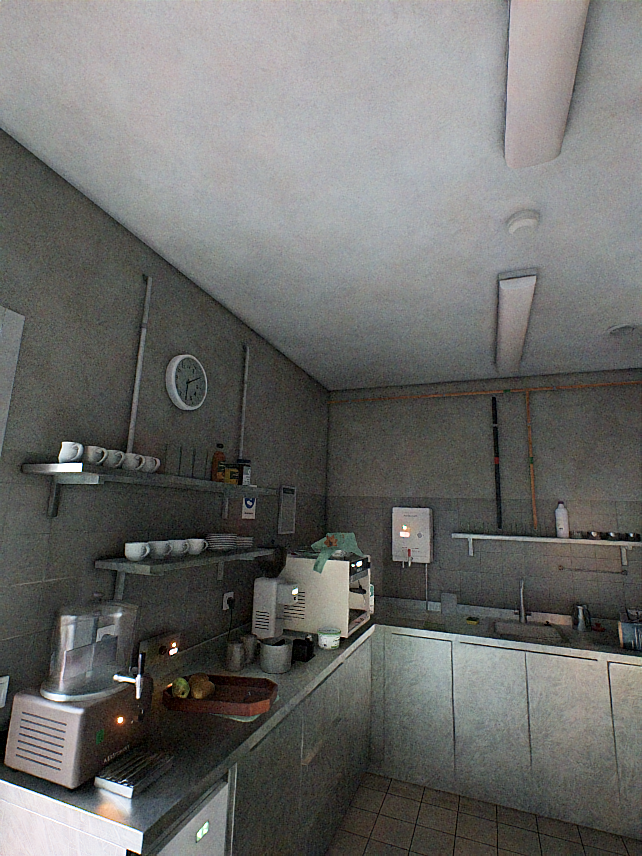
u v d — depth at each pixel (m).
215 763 1.214
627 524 2.995
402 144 1.327
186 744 1.308
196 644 2.081
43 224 1.433
